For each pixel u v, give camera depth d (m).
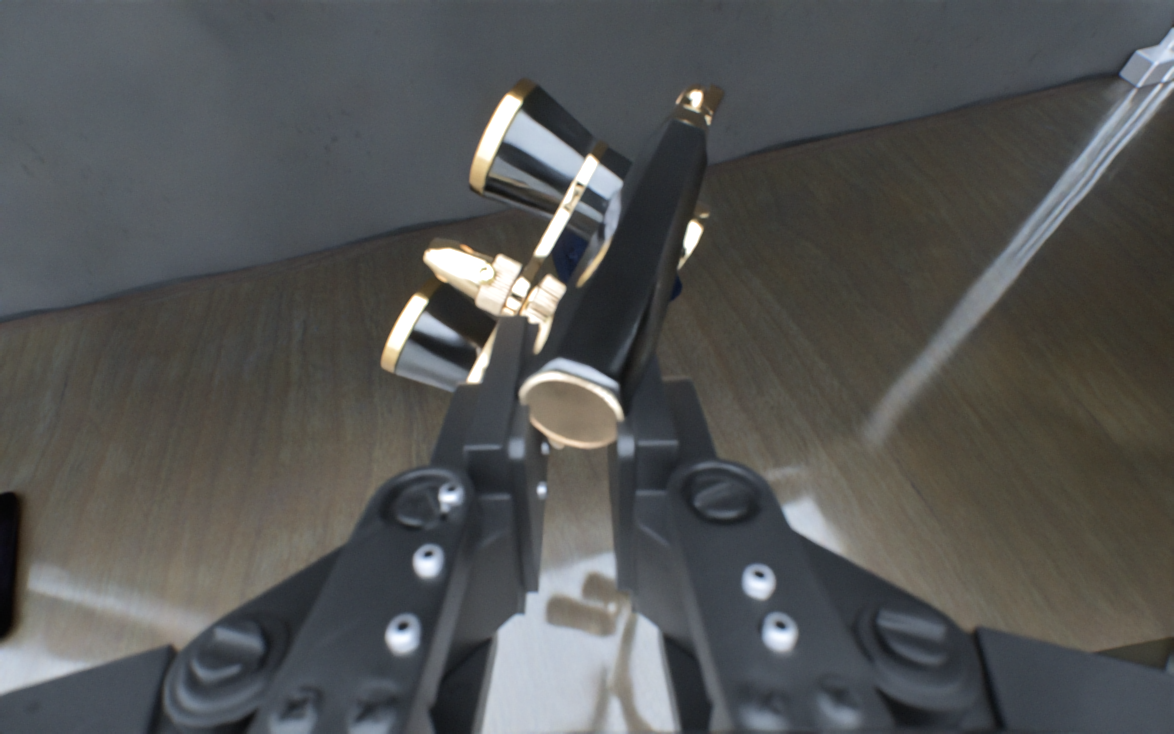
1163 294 0.440
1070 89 0.602
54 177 0.423
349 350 0.456
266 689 0.051
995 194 0.514
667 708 0.304
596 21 0.428
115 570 0.365
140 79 0.381
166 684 0.051
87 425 0.430
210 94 0.399
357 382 0.437
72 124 0.395
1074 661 0.053
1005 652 0.054
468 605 0.066
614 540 0.088
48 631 0.346
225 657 0.051
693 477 0.067
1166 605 0.318
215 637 0.054
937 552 0.341
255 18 0.373
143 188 0.442
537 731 0.302
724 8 0.447
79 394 0.447
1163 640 0.195
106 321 0.490
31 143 0.400
